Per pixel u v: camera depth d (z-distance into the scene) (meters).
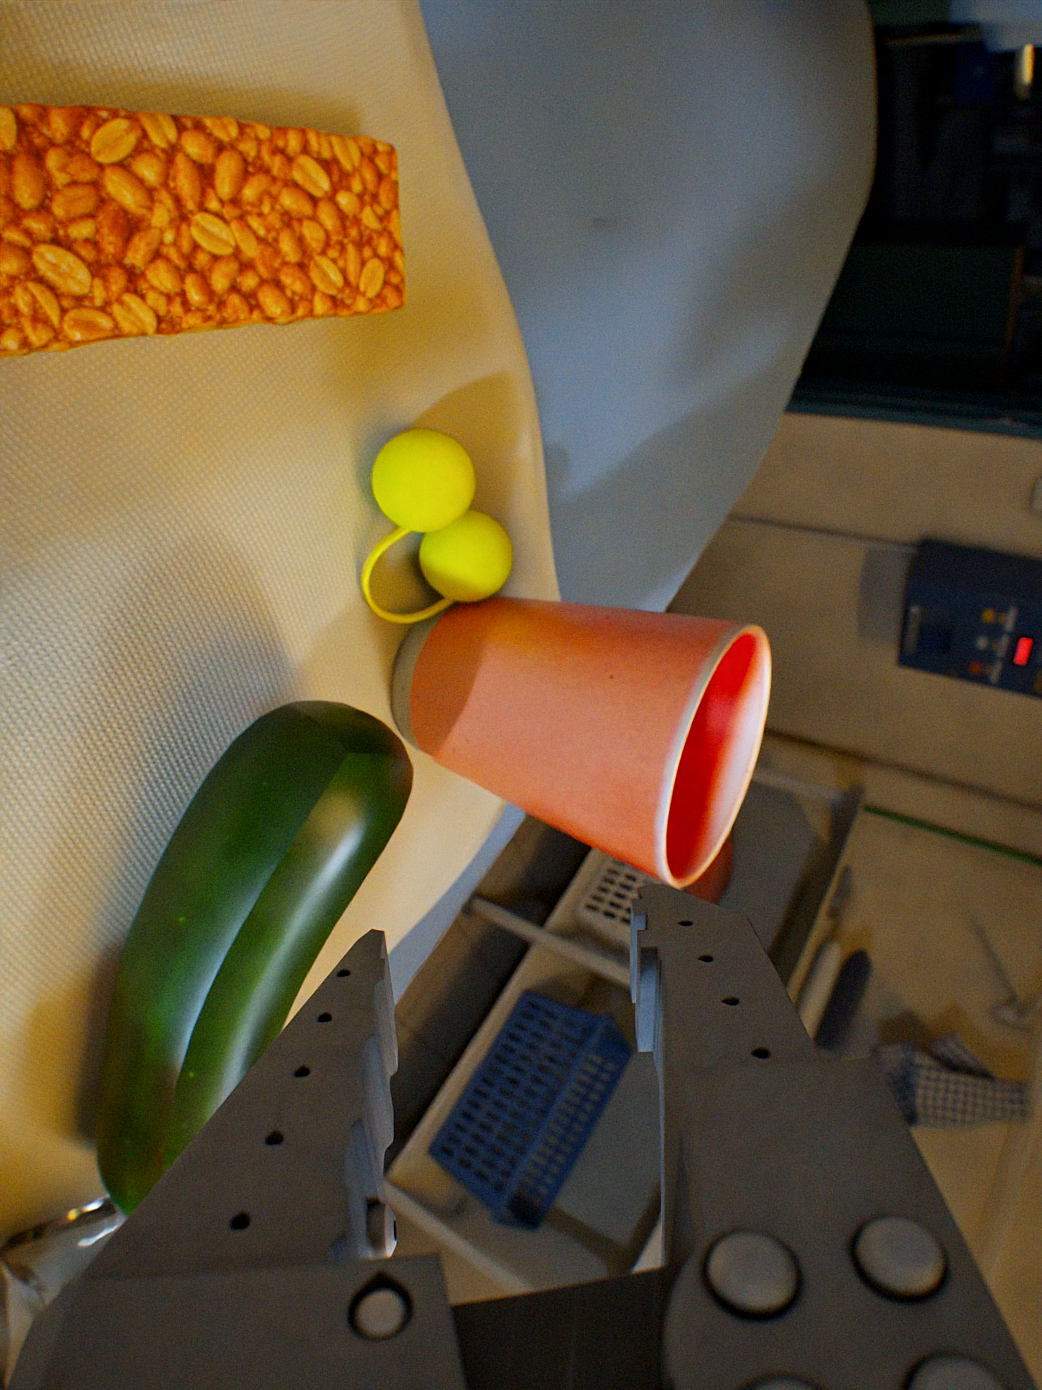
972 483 1.706
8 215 0.103
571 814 0.201
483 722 0.211
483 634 0.220
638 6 0.250
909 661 1.983
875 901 2.268
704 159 0.325
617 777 0.185
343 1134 0.065
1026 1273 1.478
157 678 0.167
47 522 0.137
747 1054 0.073
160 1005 0.152
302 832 0.153
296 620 0.199
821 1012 1.856
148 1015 0.153
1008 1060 1.837
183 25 0.125
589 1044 1.717
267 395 0.172
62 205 0.109
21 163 0.101
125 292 0.124
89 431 0.139
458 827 0.291
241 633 0.185
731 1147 0.051
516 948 2.353
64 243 0.112
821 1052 1.817
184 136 0.123
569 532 0.308
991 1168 1.667
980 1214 1.602
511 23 0.200
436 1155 1.653
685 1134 0.055
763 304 0.431
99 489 0.144
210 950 0.152
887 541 1.964
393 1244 0.069
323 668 0.212
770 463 1.993
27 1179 0.160
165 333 0.134
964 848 2.308
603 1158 1.937
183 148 0.123
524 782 0.208
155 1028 0.152
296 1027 0.083
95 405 0.138
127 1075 0.154
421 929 0.288
